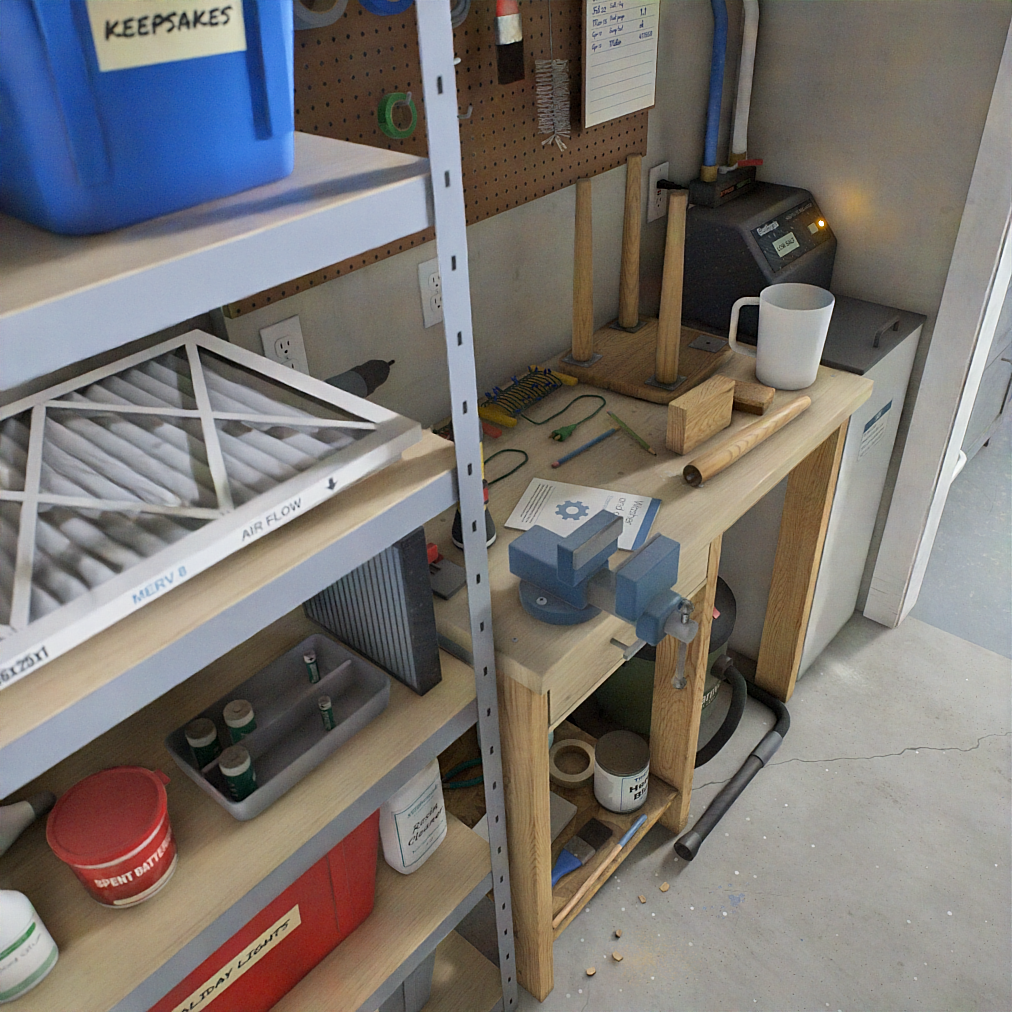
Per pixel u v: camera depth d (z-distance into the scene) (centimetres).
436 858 139.6
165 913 93.1
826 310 162.4
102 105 63.0
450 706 114.5
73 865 89.1
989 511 283.9
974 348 196.6
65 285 59.6
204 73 67.7
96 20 60.2
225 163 72.4
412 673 115.0
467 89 141.5
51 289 59.1
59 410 98.5
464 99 141.7
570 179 168.3
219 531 77.8
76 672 72.7
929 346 203.1
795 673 219.6
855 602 245.4
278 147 75.5
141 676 74.1
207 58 67.3
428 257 152.3
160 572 73.6
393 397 158.0
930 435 210.8
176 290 64.1
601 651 131.6
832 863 187.7
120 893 91.8
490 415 163.7
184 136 68.7
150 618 77.6
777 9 191.6
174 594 80.1
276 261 69.6
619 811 181.8
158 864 93.2
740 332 193.8
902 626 243.7
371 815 117.4
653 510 141.2
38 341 58.2
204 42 66.5
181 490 85.4
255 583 80.9
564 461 153.7
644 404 169.5
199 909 93.3
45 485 87.5
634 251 181.2
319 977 125.3
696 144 202.0
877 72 184.3
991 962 169.8
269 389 100.5
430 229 146.2
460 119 142.6
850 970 169.7
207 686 119.0
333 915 122.7
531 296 177.0
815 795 201.3
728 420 161.0
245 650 124.3
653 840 193.8
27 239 67.7
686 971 170.8
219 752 106.5
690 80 191.3
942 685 226.1
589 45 154.1
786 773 206.5
